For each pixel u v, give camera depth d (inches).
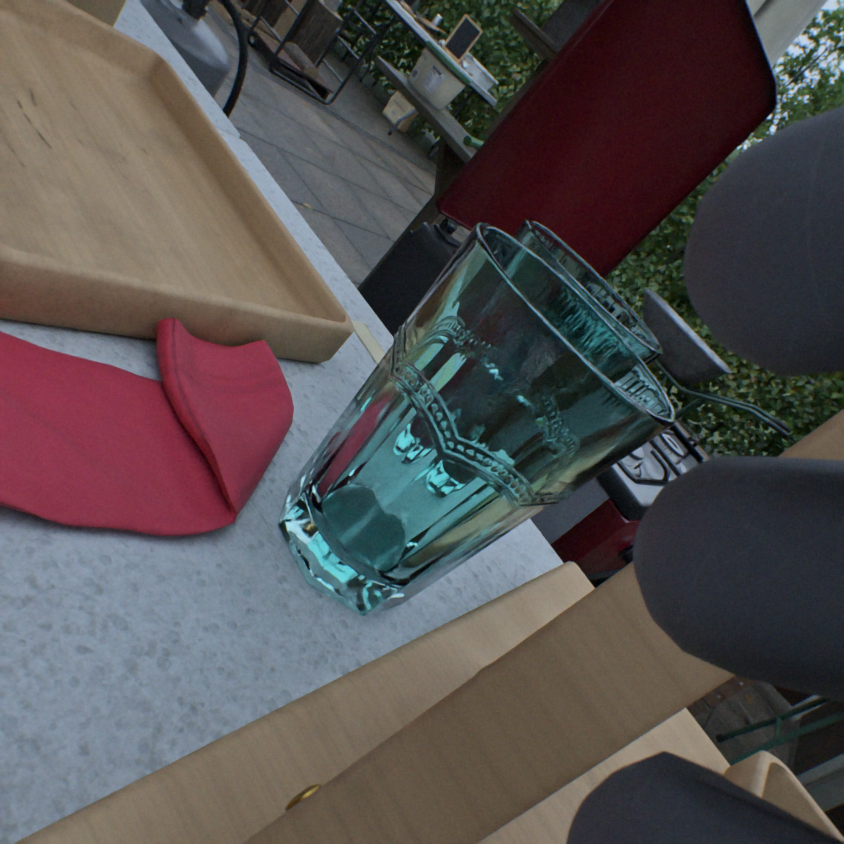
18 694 6.12
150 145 15.59
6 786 5.60
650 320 180.94
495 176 37.07
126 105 16.21
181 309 10.61
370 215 139.94
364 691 7.51
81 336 9.93
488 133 73.41
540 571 14.74
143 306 10.12
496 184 37.61
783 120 937.07
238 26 46.59
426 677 8.35
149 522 8.19
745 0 35.12
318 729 6.75
